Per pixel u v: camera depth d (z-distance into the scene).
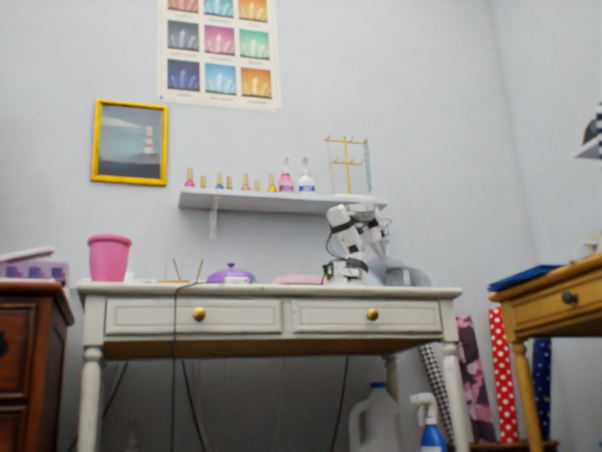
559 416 2.102
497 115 2.481
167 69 2.122
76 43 2.059
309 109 2.236
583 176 2.082
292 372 1.891
